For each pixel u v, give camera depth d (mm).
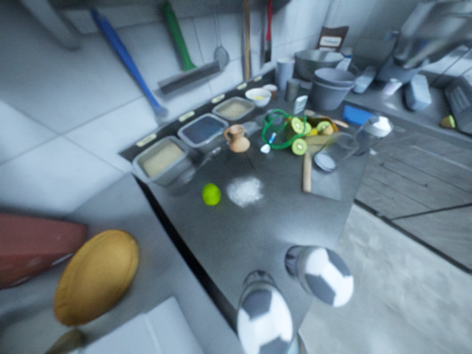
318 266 150
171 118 454
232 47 472
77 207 359
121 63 277
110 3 217
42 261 229
